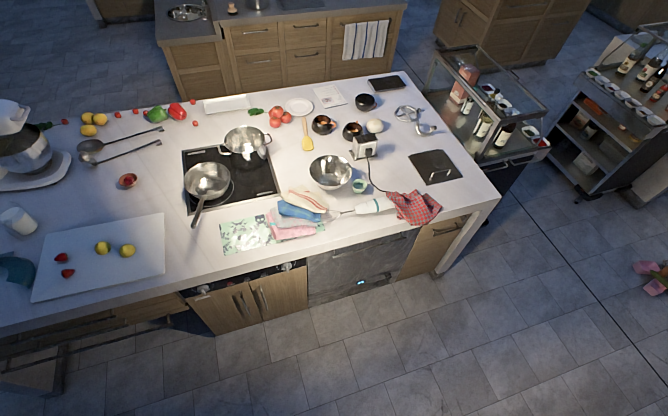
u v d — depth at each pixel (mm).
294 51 2900
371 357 2011
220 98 1894
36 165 1422
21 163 1372
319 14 2698
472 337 2116
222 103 1889
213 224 1421
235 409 1816
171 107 1743
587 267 2464
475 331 2139
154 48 3860
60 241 1320
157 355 1952
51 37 3875
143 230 1370
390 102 1992
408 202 1522
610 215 2769
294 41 2830
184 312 2107
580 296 2324
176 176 1565
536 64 4090
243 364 1949
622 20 4680
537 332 2158
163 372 1902
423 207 1507
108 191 1492
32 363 1357
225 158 1646
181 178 1559
